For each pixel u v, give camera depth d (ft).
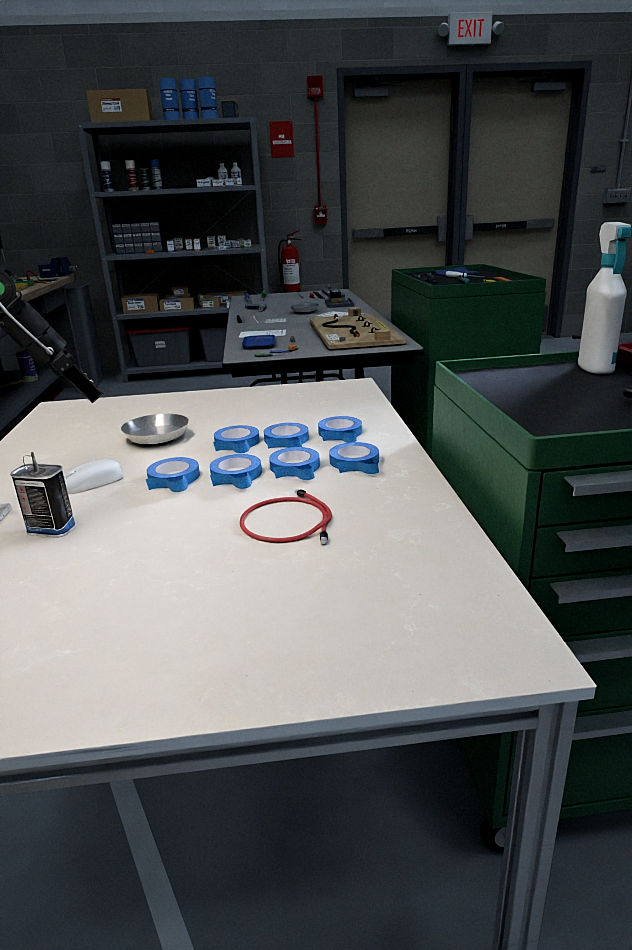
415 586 2.658
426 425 8.348
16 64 14.406
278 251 16.422
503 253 17.987
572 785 3.714
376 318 9.087
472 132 16.593
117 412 5.165
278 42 14.837
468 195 17.228
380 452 4.084
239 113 15.338
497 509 3.207
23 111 14.791
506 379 3.838
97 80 14.716
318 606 2.558
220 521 3.289
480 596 2.571
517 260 18.117
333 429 4.337
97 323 16.955
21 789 2.016
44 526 3.196
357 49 15.087
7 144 15.024
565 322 18.534
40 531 3.216
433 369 7.998
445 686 2.108
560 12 15.278
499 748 3.505
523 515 2.887
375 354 7.406
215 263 16.689
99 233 14.578
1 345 16.891
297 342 8.148
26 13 14.393
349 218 17.102
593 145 16.615
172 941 3.752
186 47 14.661
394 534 3.078
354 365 7.538
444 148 16.670
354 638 2.360
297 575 2.778
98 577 2.837
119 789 4.757
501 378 3.864
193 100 14.198
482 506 3.428
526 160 17.038
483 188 17.200
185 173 15.732
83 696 2.142
